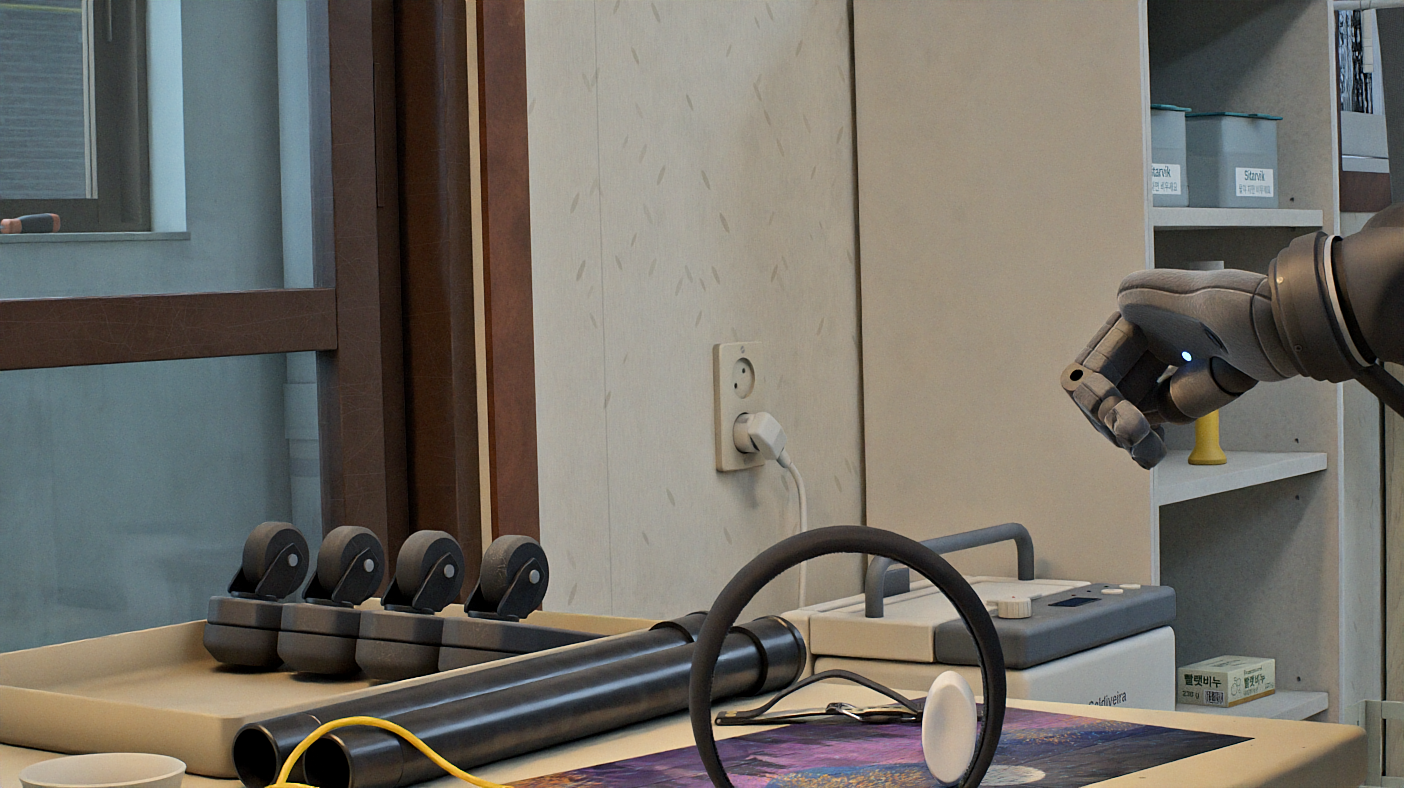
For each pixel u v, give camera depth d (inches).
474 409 83.41
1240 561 112.53
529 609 61.21
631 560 89.70
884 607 89.17
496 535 83.42
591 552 87.85
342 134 79.30
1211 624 113.53
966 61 97.69
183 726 52.45
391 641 61.54
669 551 91.52
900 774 50.92
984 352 97.97
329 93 78.93
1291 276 41.90
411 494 83.94
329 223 79.22
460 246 82.79
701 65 92.92
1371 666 148.55
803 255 98.47
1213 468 103.53
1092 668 86.59
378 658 61.40
